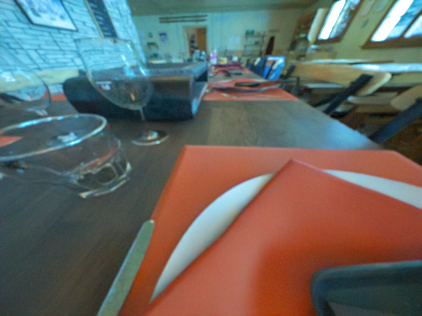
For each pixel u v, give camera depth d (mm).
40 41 1559
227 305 68
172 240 109
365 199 112
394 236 98
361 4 3009
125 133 264
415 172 163
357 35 3087
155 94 249
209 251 81
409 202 112
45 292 86
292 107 369
